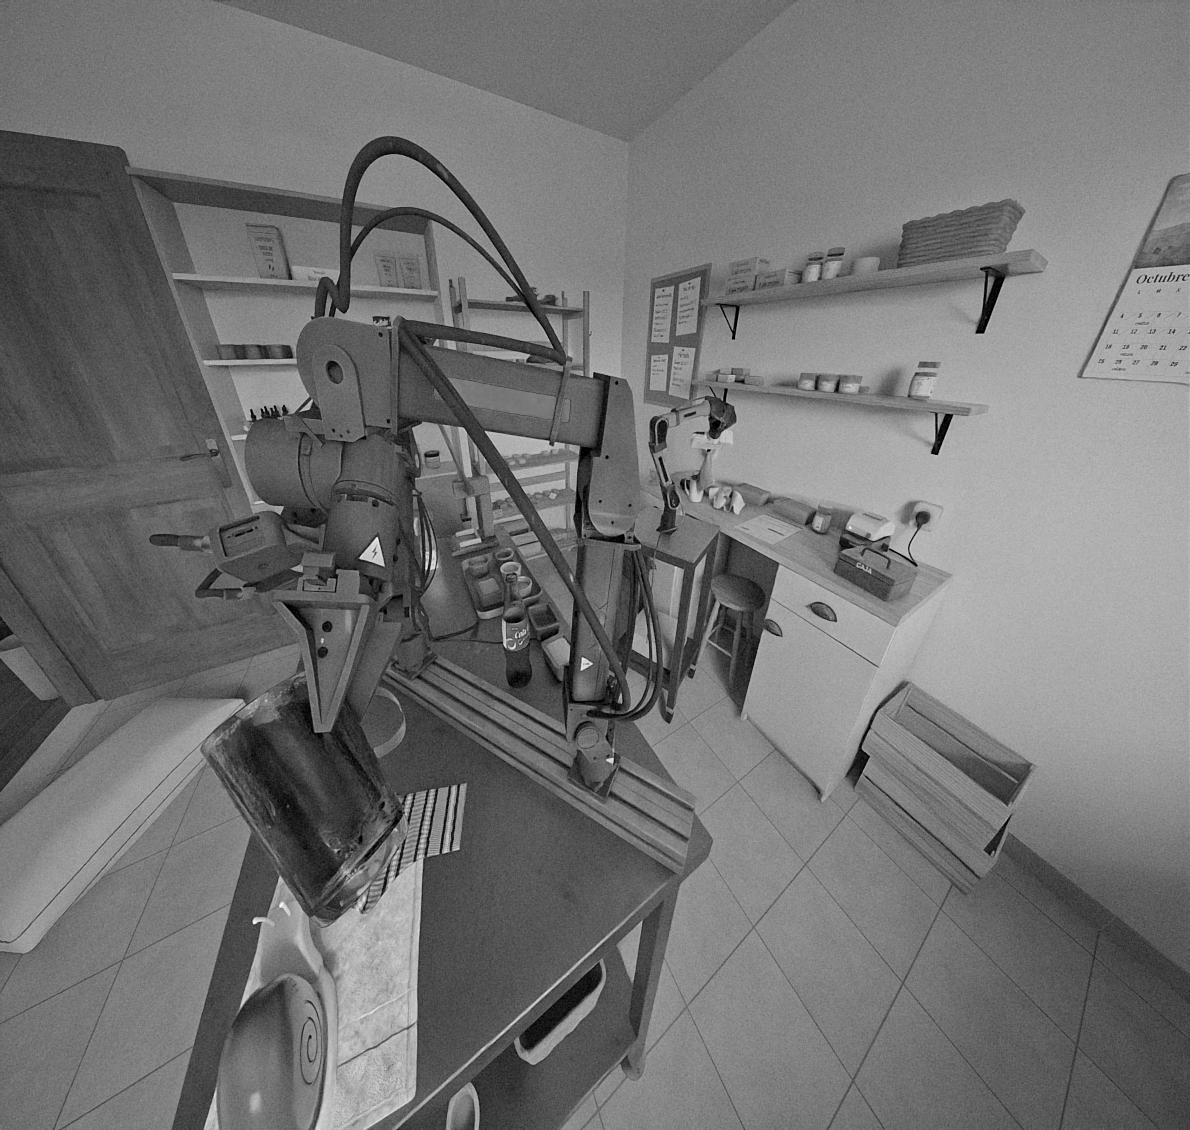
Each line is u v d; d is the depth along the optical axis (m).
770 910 1.172
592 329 2.772
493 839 0.496
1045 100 0.943
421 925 0.418
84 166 1.262
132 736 1.447
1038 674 1.158
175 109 1.446
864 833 1.366
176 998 0.976
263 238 1.607
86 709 1.780
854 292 1.437
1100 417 0.962
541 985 0.379
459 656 0.797
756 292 1.608
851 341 1.479
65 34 1.251
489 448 0.207
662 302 2.419
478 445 0.208
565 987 0.396
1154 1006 0.971
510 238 2.271
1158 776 0.971
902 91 1.197
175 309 1.504
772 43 1.530
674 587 2.111
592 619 0.217
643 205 2.429
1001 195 1.048
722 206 1.898
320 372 0.248
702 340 2.175
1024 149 0.992
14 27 1.191
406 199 1.944
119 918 1.113
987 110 1.039
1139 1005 0.974
